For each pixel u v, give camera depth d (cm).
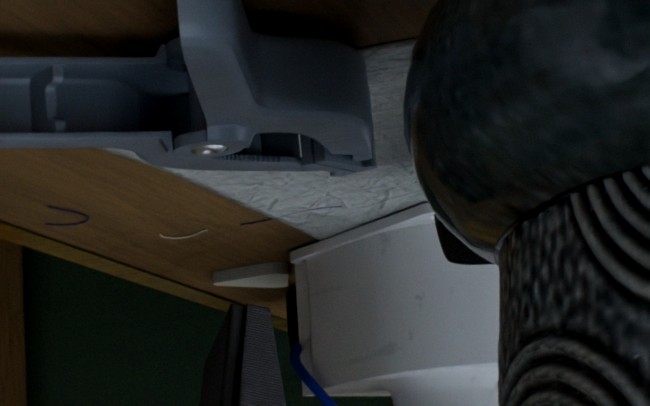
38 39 46.0
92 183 64.1
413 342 72.9
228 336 18.9
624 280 29.7
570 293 31.3
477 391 73.7
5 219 69.7
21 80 46.0
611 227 30.2
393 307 73.8
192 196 67.7
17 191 64.6
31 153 58.8
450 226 37.9
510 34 30.4
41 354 172.3
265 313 19.2
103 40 46.6
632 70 28.3
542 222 32.8
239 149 46.5
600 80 28.9
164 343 167.5
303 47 45.1
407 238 74.0
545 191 32.2
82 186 64.5
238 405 18.1
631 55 28.2
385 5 45.2
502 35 30.6
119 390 168.2
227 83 40.4
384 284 74.4
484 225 35.5
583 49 28.9
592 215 31.0
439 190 35.8
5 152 58.4
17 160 59.7
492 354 72.0
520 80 30.4
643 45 27.9
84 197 66.5
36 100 45.8
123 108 47.7
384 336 74.0
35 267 174.7
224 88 40.9
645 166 29.7
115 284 170.8
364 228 75.3
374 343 74.5
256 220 73.4
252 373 18.5
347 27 46.9
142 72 47.1
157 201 68.2
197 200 68.5
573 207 31.4
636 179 29.9
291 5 44.7
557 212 32.2
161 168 62.1
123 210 69.5
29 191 64.8
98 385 169.2
